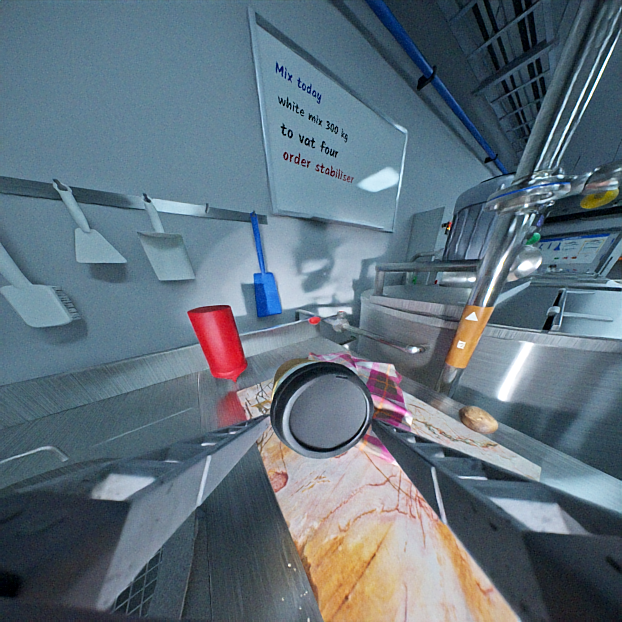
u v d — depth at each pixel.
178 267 0.567
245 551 0.167
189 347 0.441
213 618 0.135
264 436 0.280
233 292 0.726
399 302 0.471
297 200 0.735
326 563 0.157
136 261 0.534
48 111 0.379
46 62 0.360
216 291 0.688
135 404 0.361
